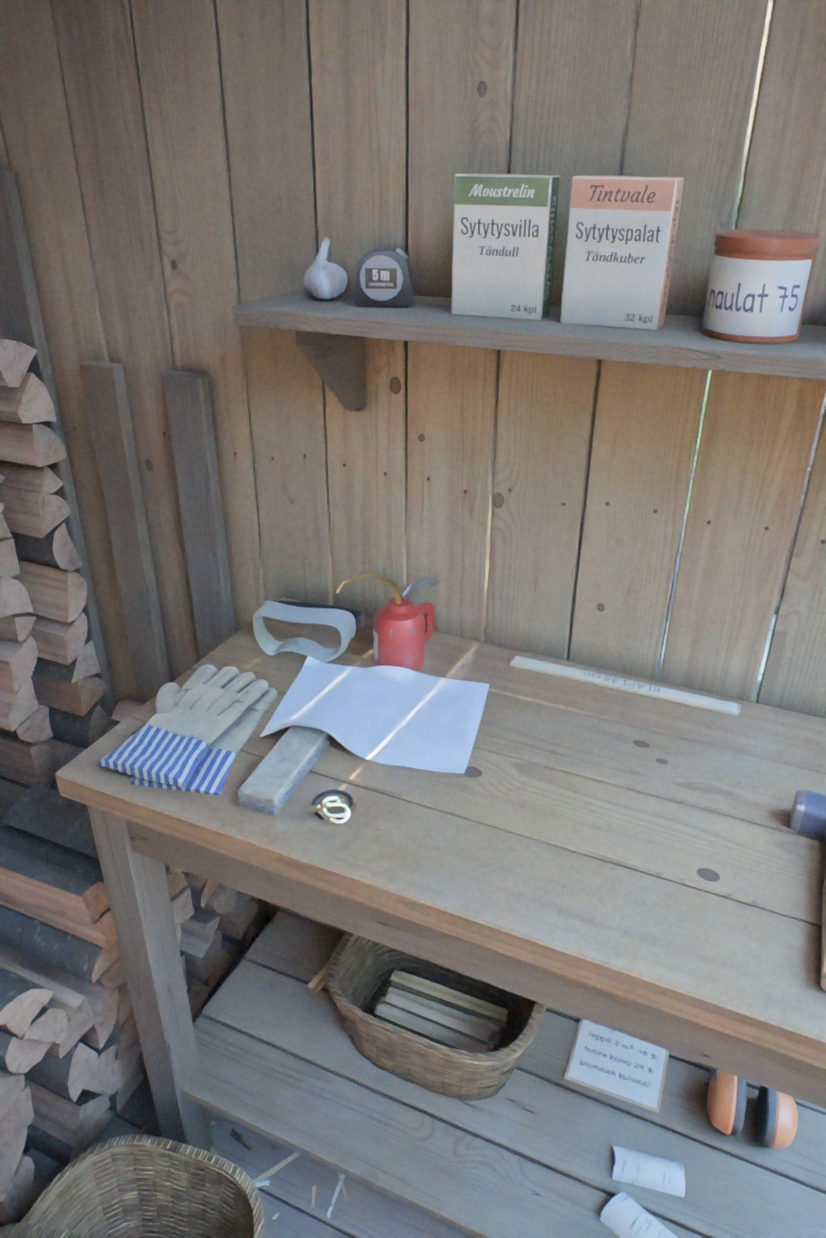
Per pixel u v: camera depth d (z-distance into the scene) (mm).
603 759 1114
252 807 1023
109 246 1349
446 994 1493
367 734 1157
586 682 1273
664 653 1263
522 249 981
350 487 1360
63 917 1388
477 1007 1472
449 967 970
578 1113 1350
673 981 818
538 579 1294
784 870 945
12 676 1522
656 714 1203
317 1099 1368
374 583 1423
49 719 1759
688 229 1011
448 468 1275
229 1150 1516
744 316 892
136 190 1287
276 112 1150
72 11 1205
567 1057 1433
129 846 1126
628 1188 1254
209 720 1147
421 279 1168
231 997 1530
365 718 1190
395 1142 1309
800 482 1082
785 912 895
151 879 1187
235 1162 1499
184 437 1416
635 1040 1456
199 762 1090
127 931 1217
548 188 944
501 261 995
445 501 1301
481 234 989
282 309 1071
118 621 1724
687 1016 821
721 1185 1258
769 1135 1265
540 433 1194
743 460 1099
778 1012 790
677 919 884
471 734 1159
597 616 1281
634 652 1282
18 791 1675
